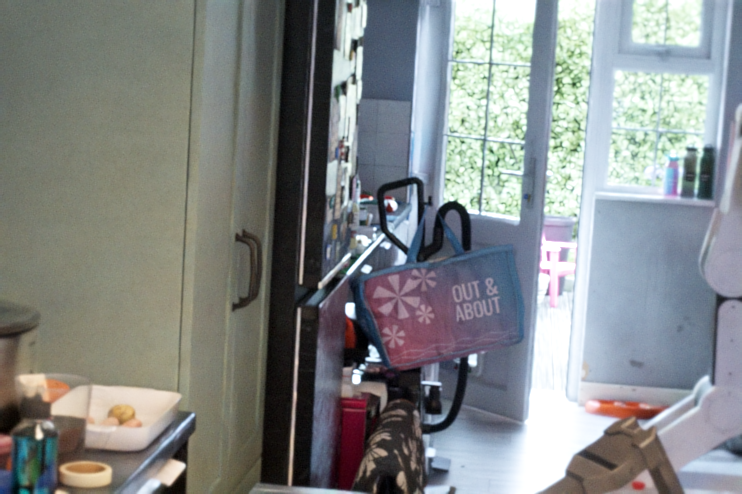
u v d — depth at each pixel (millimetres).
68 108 2923
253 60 3390
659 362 7376
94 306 2962
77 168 2935
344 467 4560
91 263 2953
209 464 3263
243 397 3616
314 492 3169
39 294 2971
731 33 7174
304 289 4047
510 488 5937
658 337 7363
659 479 2201
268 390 3918
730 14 7164
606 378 7412
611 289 7360
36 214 2954
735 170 4568
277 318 3894
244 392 3624
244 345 3580
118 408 2805
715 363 4636
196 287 2968
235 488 3550
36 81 2924
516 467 6250
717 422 4610
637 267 7335
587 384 7411
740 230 4539
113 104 2913
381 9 7331
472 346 4933
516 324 4925
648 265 7328
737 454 6674
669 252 7311
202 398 3141
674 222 7292
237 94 3261
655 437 2164
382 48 7351
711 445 4620
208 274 3112
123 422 2801
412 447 4070
